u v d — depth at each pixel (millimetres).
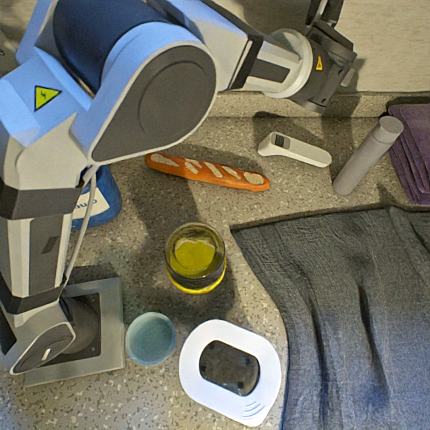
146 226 502
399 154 559
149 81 125
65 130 138
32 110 138
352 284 458
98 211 457
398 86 585
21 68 150
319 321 409
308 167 571
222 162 570
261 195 537
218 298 448
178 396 386
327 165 575
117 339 400
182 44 123
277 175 560
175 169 534
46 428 365
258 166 568
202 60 137
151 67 121
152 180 546
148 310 437
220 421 374
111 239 489
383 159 586
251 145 592
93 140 130
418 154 515
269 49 204
